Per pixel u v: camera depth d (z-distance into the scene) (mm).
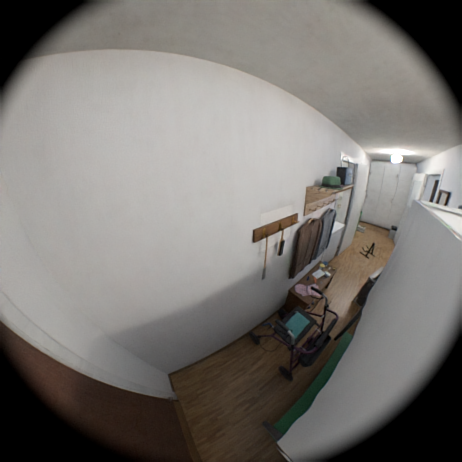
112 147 353
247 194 720
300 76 468
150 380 599
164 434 288
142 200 467
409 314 182
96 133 307
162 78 344
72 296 375
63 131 242
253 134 624
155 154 440
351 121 905
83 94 234
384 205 3026
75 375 188
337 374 346
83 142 293
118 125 337
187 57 346
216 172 592
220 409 641
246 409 629
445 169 692
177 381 868
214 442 391
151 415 338
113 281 475
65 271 348
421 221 303
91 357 313
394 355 143
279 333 918
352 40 186
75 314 358
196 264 684
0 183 145
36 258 260
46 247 291
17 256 186
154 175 463
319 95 616
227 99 497
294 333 885
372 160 3305
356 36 166
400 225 2218
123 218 445
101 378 281
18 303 145
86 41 144
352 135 1323
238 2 145
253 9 164
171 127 435
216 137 538
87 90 236
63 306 314
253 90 538
